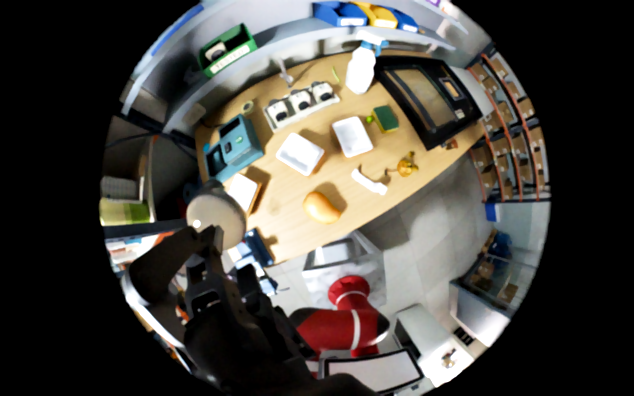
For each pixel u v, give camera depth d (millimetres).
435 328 662
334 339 209
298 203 428
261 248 404
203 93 223
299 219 425
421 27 235
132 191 165
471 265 1266
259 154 422
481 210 1315
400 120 444
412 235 1307
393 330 1184
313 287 580
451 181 1338
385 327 236
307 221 425
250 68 369
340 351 1202
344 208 427
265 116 444
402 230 1311
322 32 218
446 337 440
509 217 853
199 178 649
